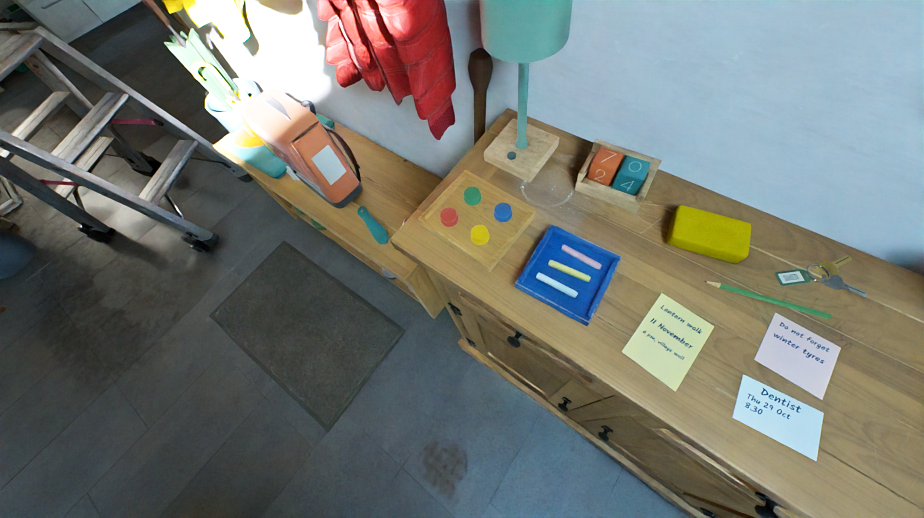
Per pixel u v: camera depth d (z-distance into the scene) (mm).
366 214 1015
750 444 372
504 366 1057
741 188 516
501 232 517
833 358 401
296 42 1001
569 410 955
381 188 1064
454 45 642
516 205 532
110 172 1924
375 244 971
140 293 1531
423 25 528
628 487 1033
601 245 499
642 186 510
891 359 395
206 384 1310
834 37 337
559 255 489
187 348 1386
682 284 461
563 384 735
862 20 317
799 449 364
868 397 381
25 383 1388
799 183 461
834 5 321
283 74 1243
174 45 1195
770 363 405
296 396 1251
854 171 412
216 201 1741
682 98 467
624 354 427
